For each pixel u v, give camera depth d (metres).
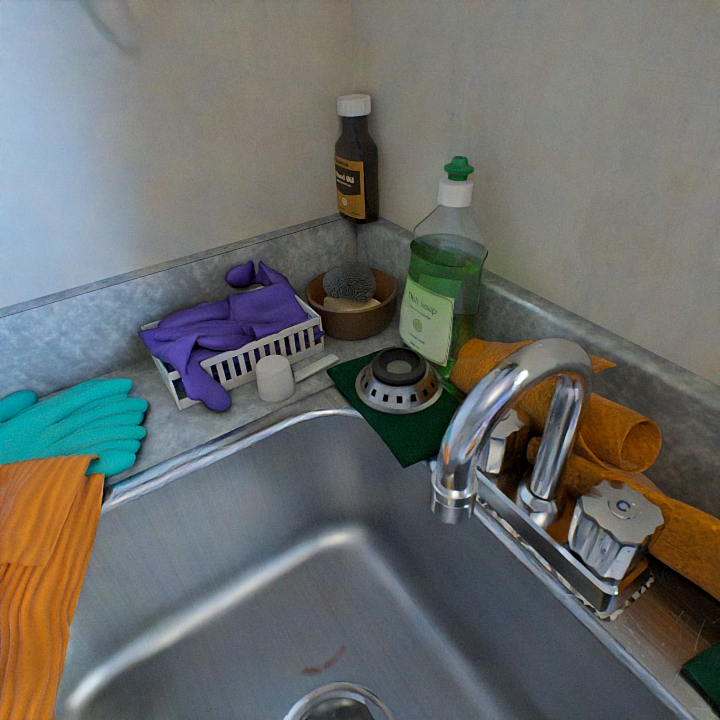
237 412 0.483
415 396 0.474
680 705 0.272
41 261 0.472
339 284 0.573
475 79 0.414
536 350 0.242
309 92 0.535
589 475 0.332
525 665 0.385
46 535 0.348
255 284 0.593
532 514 0.348
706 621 0.305
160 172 0.492
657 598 0.318
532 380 0.238
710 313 0.323
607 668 0.306
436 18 0.425
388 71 0.502
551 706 0.372
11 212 0.440
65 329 0.497
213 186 0.527
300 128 0.549
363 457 0.500
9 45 0.386
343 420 0.480
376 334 0.580
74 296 0.486
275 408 0.485
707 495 0.351
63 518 0.359
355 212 0.583
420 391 0.451
